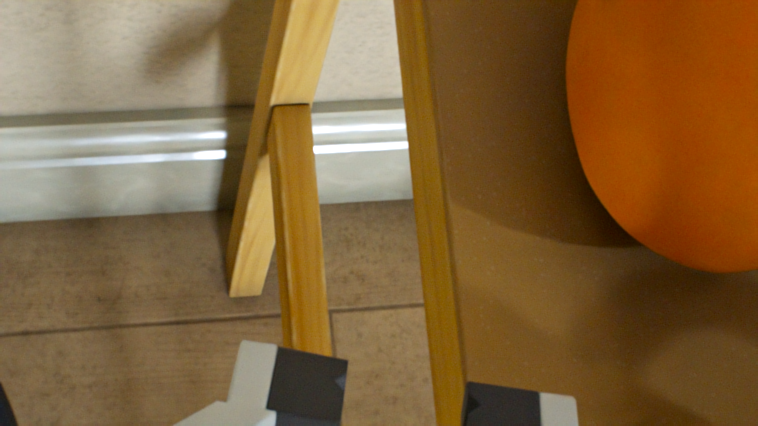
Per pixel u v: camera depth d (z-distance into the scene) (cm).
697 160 31.3
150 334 112.0
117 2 89.9
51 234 112.9
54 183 107.3
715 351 36.0
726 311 36.3
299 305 81.9
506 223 36.0
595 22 32.7
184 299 113.1
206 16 92.7
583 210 36.4
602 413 35.2
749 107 30.7
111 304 112.2
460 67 36.9
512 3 37.6
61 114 102.2
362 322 114.7
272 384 20.3
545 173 36.5
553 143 36.8
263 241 103.8
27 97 99.6
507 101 36.9
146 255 113.5
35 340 110.6
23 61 95.1
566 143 36.8
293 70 81.3
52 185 107.6
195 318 112.8
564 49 37.5
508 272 35.7
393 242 116.7
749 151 30.9
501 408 20.7
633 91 31.7
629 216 33.4
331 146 107.9
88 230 113.4
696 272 36.4
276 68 81.4
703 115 31.0
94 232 113.4
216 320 113.0
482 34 37.3
